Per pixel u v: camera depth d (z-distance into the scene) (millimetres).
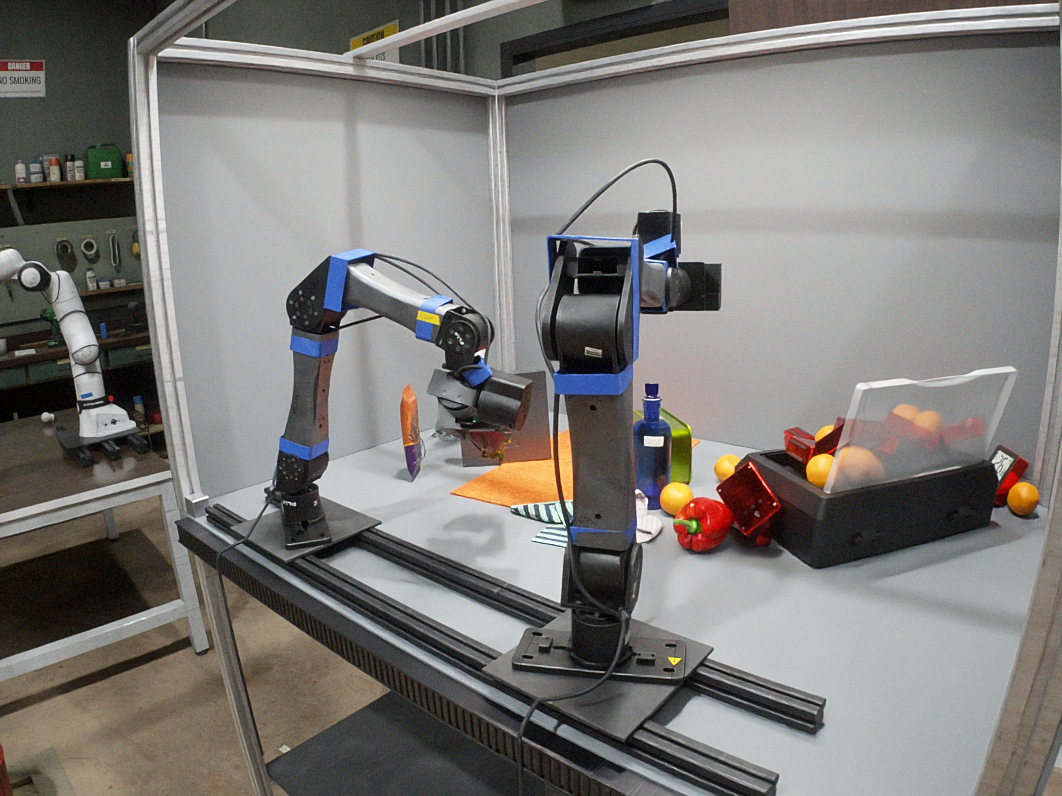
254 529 1117
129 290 4582
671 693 687
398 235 1646
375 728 1634
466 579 957
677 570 1016
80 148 4166
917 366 1277
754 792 551
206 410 1325
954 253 1188
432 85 1610
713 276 1009
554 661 734
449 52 2445
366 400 1636
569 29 2128
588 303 621
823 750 623
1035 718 384
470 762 1515
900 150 1212
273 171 1368
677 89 1488
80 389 2347
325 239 1490
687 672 716
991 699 655
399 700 1746
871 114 1232
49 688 2026
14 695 1963
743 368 1529
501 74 2356
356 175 1528
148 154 1135
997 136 1089
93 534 3294
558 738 678
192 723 1928
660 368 1672
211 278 1298
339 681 2174
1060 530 355
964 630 791
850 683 721
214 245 1293
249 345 1383
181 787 1656
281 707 2031
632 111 1574
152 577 2860
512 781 1452
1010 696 387
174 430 1238
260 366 1409
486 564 1061
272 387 1437
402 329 1694
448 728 1636
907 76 1169
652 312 932
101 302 4438
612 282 707
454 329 932
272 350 1426
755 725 672
